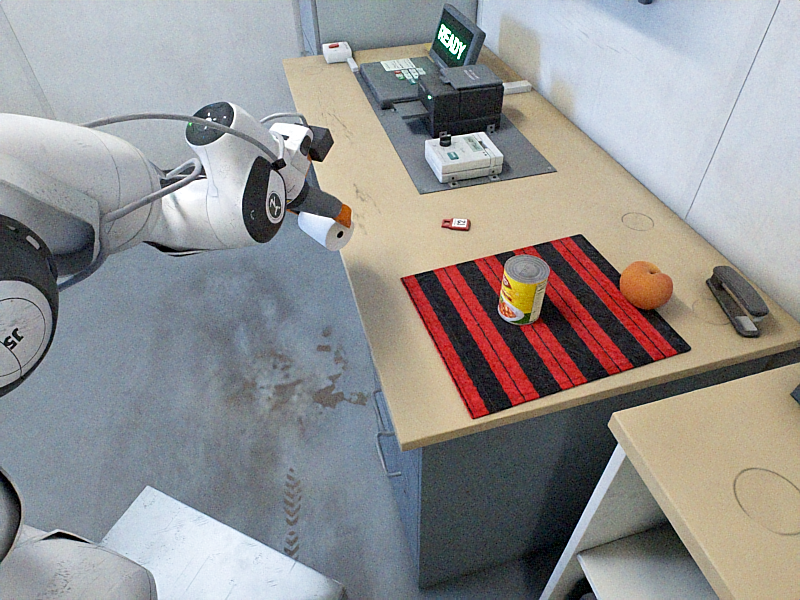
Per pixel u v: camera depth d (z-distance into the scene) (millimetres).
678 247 1104
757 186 980
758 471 573
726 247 1078
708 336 925
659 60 1155
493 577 1323
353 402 1701
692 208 1146
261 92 2462
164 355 1854
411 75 1688
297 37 2346
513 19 1748
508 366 875
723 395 645
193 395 1730
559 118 1541
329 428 1636
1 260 314
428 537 1097
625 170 1328
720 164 1052
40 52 2120
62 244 416
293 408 1690
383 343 920
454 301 988
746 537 522
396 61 1775
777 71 899
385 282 1034
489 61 1868
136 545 853
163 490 1495
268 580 813
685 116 1115
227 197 650
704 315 962
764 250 992
